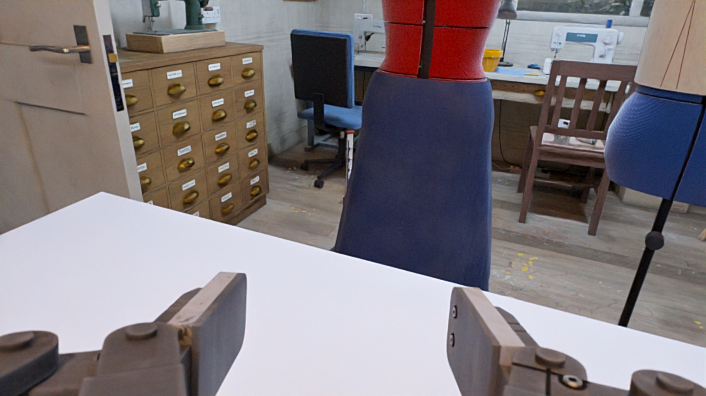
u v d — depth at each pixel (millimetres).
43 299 601
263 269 685
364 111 1296
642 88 1069
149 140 1691
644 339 571
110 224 797
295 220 2439
